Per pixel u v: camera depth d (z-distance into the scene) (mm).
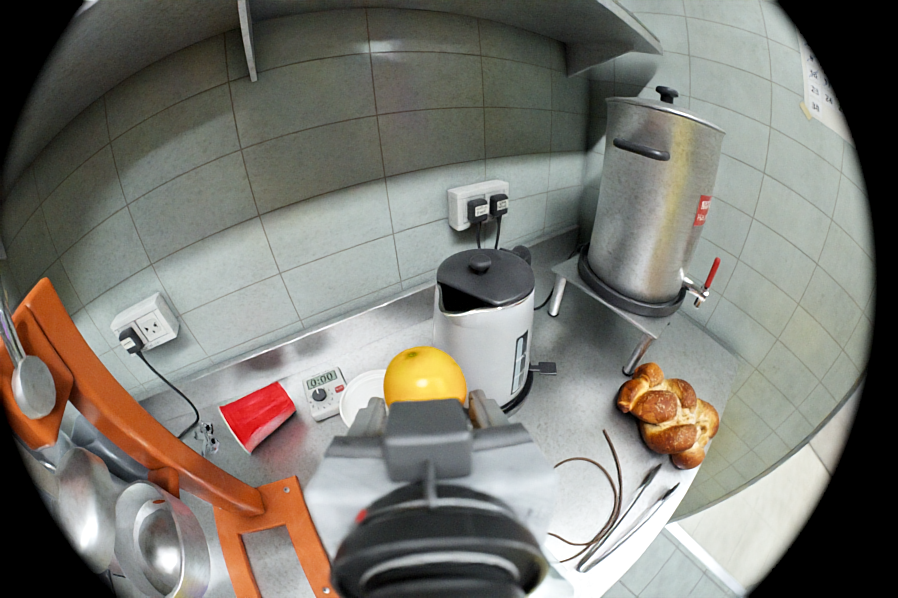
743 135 233
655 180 282
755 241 285
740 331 352
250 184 315
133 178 204
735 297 359
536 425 371
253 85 248
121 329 241
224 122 253
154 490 101
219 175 284
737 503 418
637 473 264
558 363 461
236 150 282
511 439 110
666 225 299
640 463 275
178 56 162
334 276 455
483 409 166
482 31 346
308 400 408
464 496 69
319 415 391
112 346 255
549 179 603
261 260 375
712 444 418
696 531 456
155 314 274
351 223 426
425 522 54
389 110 362
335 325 479
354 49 287
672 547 461
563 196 660
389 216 454
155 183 230
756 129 197
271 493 277
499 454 98
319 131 330
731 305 372
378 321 525
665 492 220
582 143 603
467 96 406
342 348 512
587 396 395
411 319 566
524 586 54
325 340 483
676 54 275
